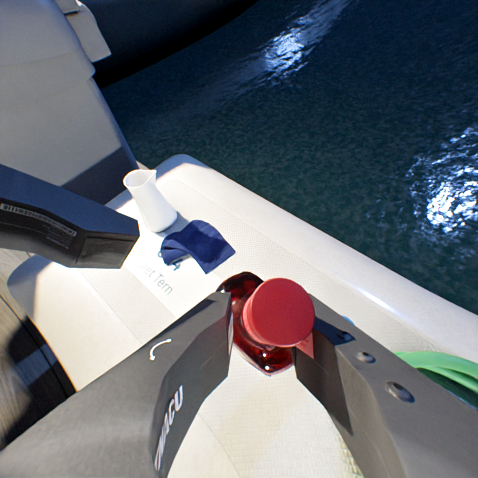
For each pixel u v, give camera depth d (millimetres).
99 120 692
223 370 95
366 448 66
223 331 93
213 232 522
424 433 53
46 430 57
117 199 615
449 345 385
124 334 430
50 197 90
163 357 72
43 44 552
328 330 82
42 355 1036
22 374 1013
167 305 449
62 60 577
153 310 447
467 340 392
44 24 547
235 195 589
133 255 513
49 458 52
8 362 1043
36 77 563
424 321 403
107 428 54
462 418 57
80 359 447
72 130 657
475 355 381
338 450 332
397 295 430
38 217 88
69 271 510
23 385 994
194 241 505
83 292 482
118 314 449
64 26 567
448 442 53
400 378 63
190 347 77
